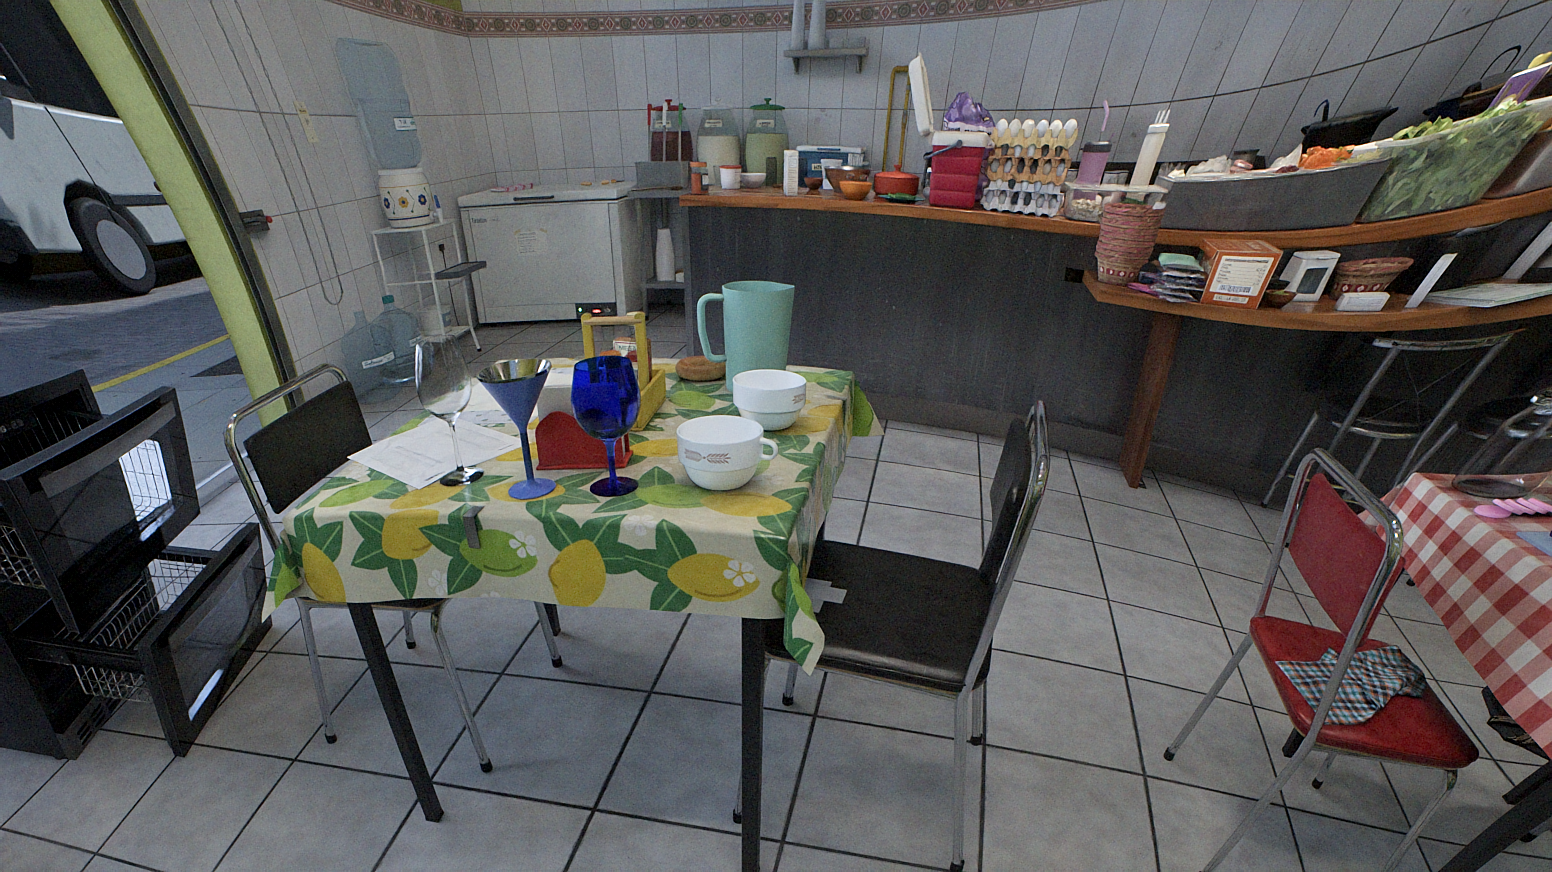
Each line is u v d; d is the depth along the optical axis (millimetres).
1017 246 2513
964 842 1646
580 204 3916
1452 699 2020
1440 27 3289
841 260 2726
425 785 1619
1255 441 2780
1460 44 3311
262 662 2128
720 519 1022
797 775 1775
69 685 1831
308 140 3032
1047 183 2379
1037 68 3483
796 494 1073
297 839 1675
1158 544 2556
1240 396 2672
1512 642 1045
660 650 2080
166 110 2526
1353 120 3223
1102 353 2726
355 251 3434
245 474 1333
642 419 1233
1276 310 2181
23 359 1587
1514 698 1024
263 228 2873
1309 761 1820
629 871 1607
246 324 3014
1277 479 2757
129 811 1748
